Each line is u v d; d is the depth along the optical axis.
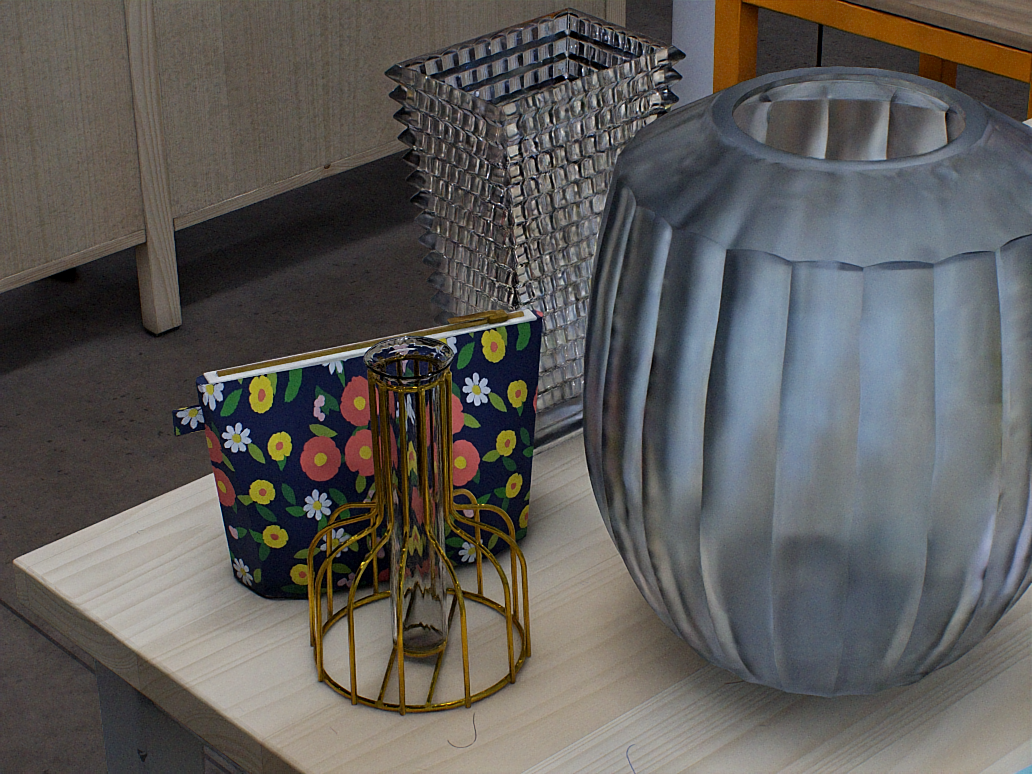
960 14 2.013
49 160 3.113
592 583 1.321
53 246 3.165
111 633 1.287
